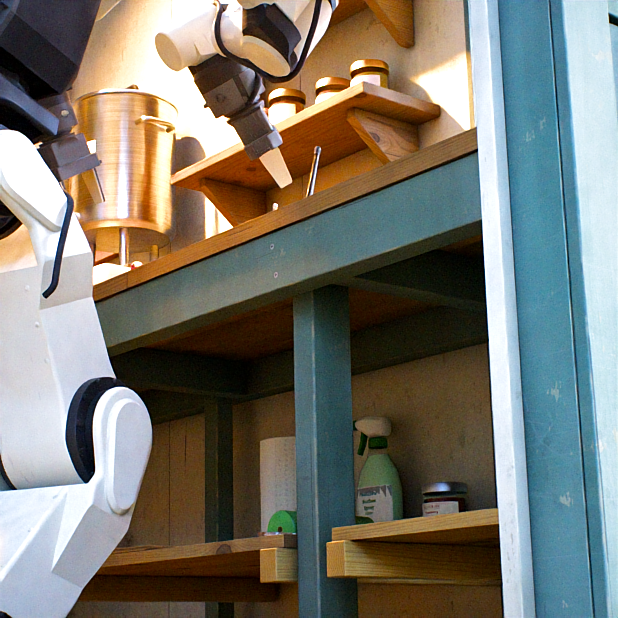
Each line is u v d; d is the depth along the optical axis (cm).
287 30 172.8
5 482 169.5
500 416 87.6
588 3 92.2
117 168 289.2
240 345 258.2
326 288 188.1
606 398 84.5
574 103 88.8
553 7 91.0
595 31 92.0
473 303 201.0
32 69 160.2
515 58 93.0
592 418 83.5
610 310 86.6
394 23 250.9
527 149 90.9
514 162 91.7
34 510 157.5
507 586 85.1
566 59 89.4
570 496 83.8
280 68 177.6
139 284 213.5
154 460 303.1
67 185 353.9
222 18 192.5
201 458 288.8
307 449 182.1
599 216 88.0
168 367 260.3
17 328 161.4
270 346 259.6
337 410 184.7
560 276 87.0
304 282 181.6
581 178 87.6
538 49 91.4
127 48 339.8
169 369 260.4
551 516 84.8
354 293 221.6
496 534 166.3
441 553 179.6
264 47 175.0
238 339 253.1
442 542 177.7
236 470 278.4
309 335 185.3
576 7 91.2
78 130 296.3
